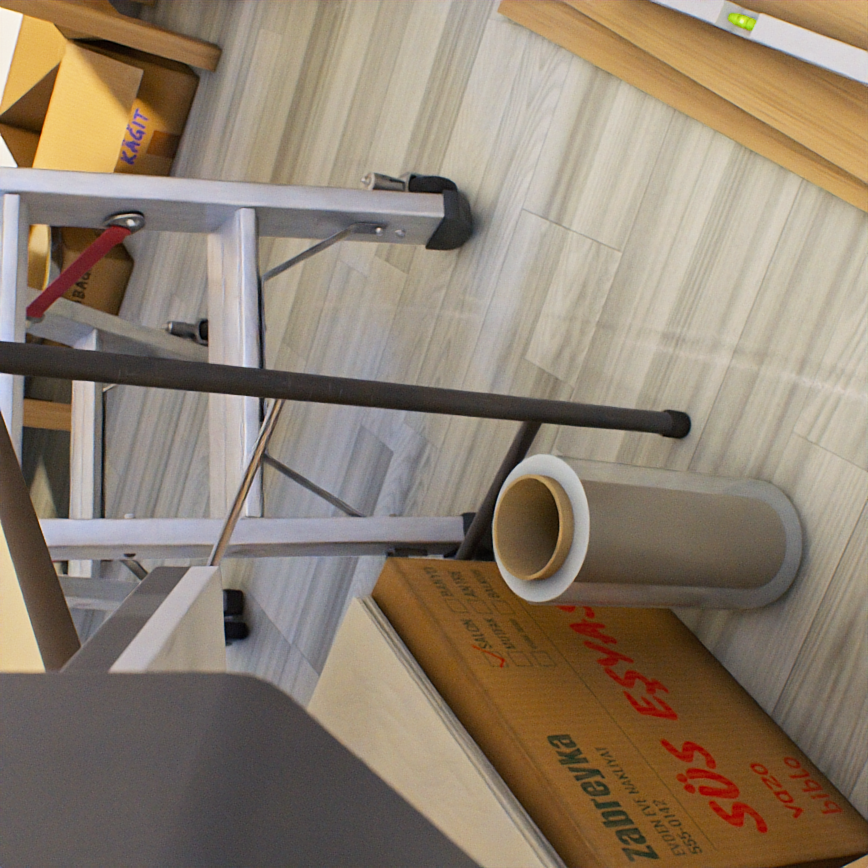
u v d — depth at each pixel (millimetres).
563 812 827
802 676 1032
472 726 917
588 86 1342
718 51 1144
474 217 1493
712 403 1146
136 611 117
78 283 2401
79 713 66
